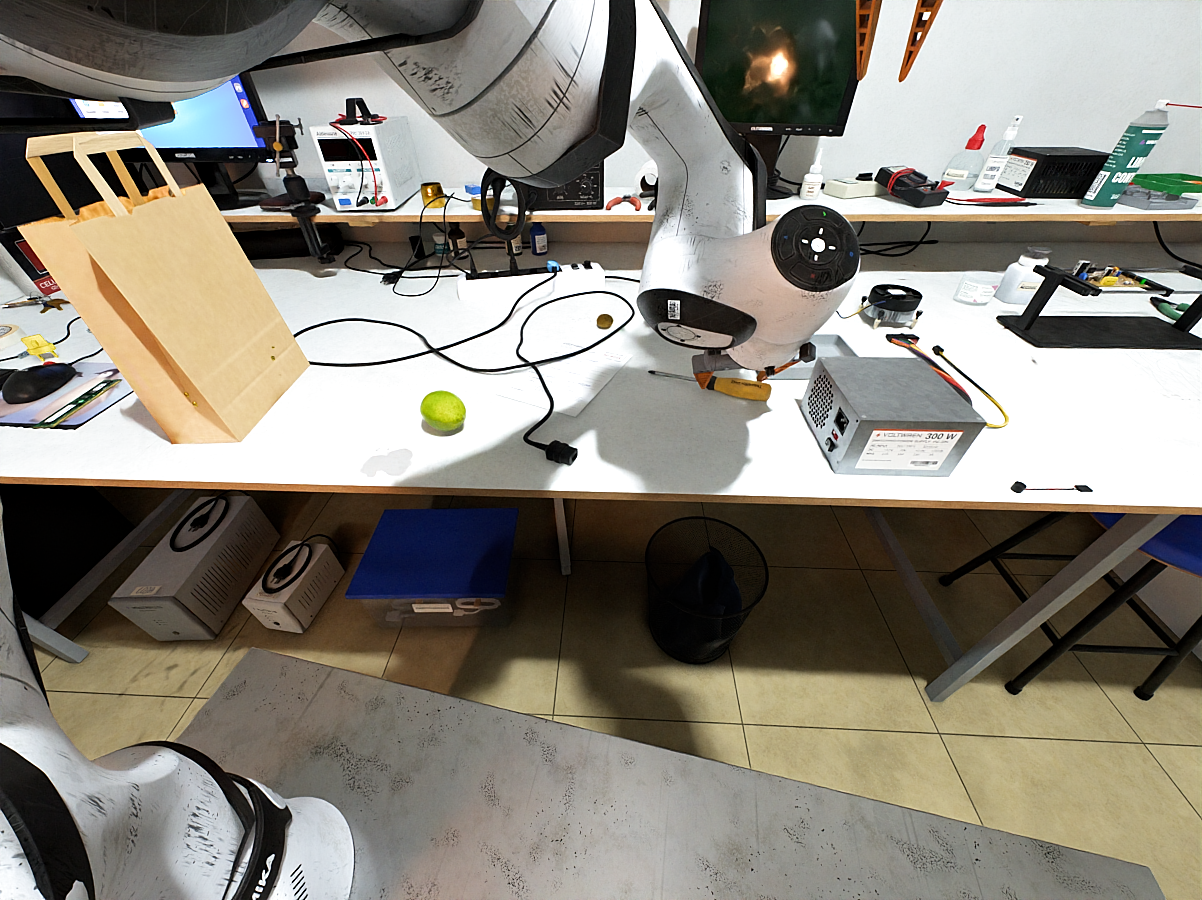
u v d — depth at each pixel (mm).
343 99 1147
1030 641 1197
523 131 218
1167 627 1222
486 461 594
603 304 985
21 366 805
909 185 999
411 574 1157
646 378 748
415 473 578
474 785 445
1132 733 1031
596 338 861
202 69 111
